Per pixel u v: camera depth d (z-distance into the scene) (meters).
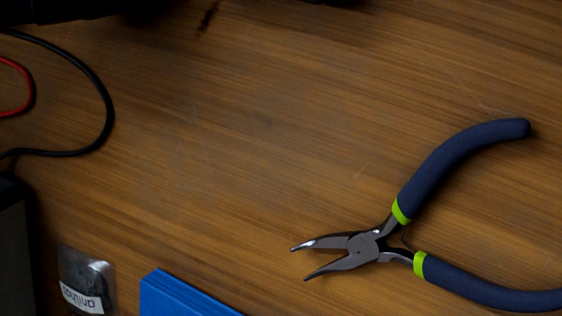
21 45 0.342
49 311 0.466
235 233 0.343
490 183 0.269
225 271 0.361
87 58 0.325
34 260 0.442
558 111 0.241
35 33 0.332
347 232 0.309
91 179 0.372
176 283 0.372
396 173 0.285
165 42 0.299
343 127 0.284
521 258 0.280
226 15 0.278
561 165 0.251
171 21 0.292
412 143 0.274
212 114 0.310
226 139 0.314
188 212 0.350
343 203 0.305
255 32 0.277
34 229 0.424
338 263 0.317
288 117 0.293
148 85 0.318
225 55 0.290
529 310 0.279
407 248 0.295
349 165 0.293
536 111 0.244
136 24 0.301
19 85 0.359
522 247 0.277
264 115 0.298
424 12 0.242
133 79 0.320
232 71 0.293
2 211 0.384
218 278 0.366
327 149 0.294
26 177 0.400
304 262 0.333
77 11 0.249
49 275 0.442
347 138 0.286
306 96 0.284
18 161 0.395
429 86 0.258
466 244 0.288
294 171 0.307
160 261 0.380
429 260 0.292
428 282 0.307
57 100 0.351
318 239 0.316
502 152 0.259
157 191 0.353
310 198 0.311
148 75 0.314
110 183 0.366
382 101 0.270
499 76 0.243
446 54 0.248
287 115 0.293
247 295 0.363
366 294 0.327
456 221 0.285
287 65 0.279
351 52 0.264
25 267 0.428
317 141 0.294
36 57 0.341
